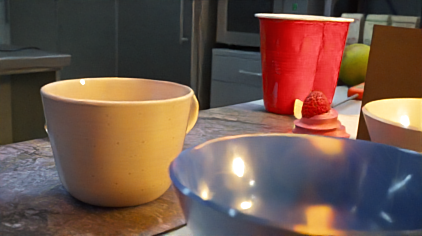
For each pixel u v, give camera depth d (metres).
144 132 0.330
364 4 3.187
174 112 0.341
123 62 3.627
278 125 0.622
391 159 0.300
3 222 0.327
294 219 0.307
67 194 0.378
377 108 0.445
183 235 0.325
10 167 0.431
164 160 0.349
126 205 0.351
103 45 3.746
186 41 3.218
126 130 0.326
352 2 3.195
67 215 0.341
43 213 0.343
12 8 4.484
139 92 0.414
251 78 3.095
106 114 0.321
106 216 0.343
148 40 3.436
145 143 0.334
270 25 0.659
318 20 0.651
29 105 2.187
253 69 3.078
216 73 3.266
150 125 0.331
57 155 0.348
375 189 0.301
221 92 3.259
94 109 0.320
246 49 3.323
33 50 2.123
